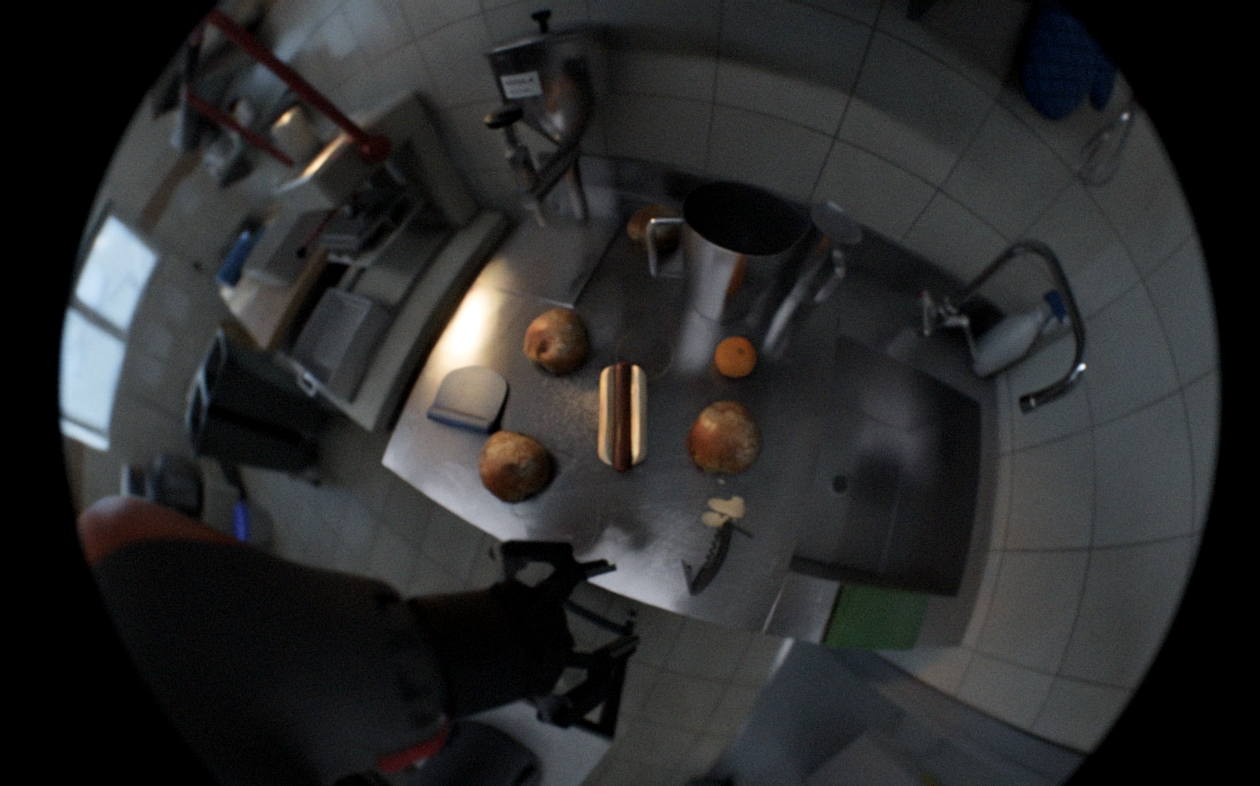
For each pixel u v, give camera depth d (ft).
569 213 1.931
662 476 1.394
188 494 2.118
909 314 1.630
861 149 1.094
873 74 0.696
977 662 0.713
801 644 3.241
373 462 4.316
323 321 2.128
